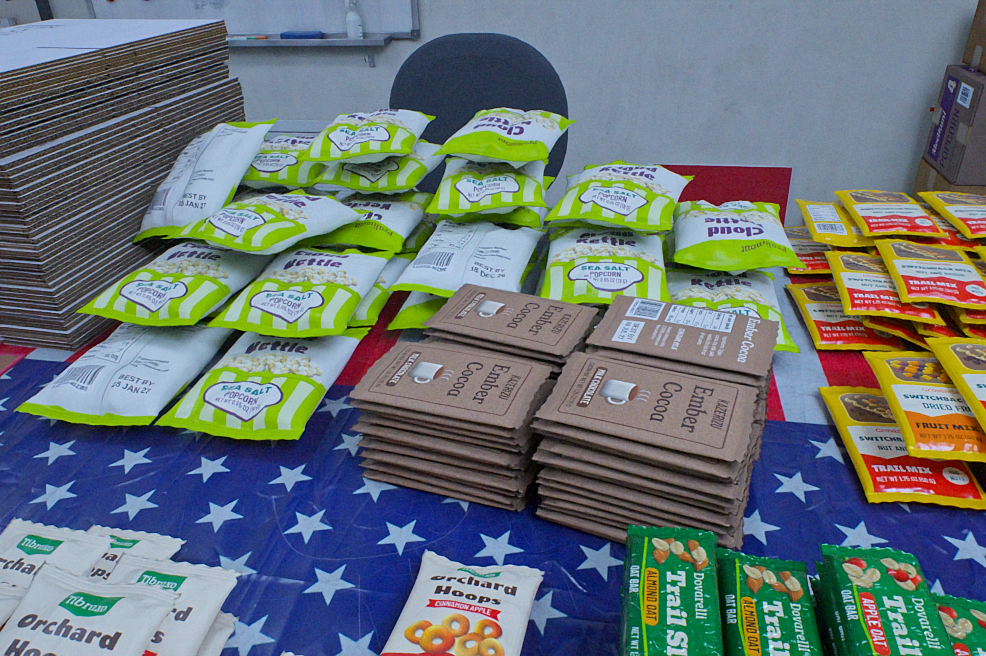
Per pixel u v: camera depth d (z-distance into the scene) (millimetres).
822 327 854
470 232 921
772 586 453
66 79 846
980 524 600
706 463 518
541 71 1525
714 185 2479
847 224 1002
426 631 487
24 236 820
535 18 2342
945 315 837
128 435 744
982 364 666
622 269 809
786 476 658
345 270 832
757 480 655
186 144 1060
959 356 680
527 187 925
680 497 542
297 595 562
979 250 885
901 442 668
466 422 599
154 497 663
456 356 668
